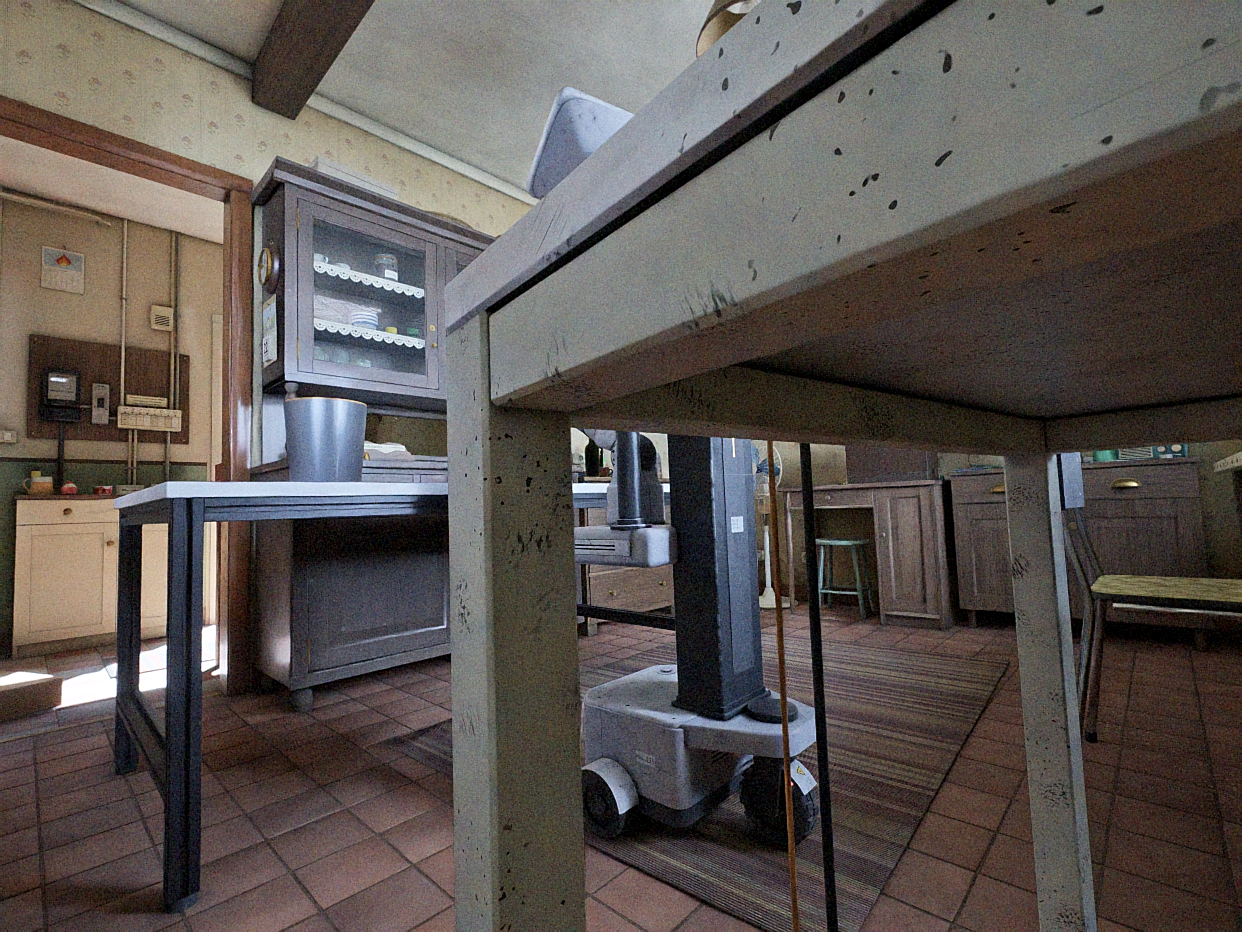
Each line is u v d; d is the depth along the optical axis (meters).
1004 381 0.279
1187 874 1.000
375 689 2.238
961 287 0.077
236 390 2.307
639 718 1.168
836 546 3.696
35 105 1.949
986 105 0.057
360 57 2.418
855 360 0.225
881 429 0.279
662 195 0.100
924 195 0.062
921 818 1.199
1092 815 1.192
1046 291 0.155
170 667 1.014
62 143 2.021
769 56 0.077
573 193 0.116
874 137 0.067
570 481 0.165
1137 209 0.057
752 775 1.149
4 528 3.155
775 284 0.078
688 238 0.091
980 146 0.058
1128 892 0.961
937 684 2.030
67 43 2.020
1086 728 1.543
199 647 1.046
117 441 3.518
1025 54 0.055
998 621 3.018
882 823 1.179
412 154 2.962
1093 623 1.261
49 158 3.004
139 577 1.611
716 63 0.085
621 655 2.612
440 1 2.168
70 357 3.384
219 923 0.967
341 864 1.119
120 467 3.526
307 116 2.595
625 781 1.153
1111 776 1.350
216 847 1.193
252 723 1.914
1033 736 0.424
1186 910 0.915
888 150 0.065
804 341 0.100
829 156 0.071
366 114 2.763
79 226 3.467
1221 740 1.518
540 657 0.155
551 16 2.252
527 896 0.147
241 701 2.151
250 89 2.433
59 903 1.034
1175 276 0.148
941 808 1.239
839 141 0.070
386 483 1.308
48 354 3.317
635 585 3.305
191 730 1.029
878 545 3.072
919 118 0.063
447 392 0.170
